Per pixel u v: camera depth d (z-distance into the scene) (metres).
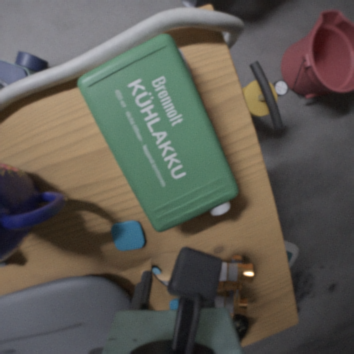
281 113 0.982
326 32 0.754
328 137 1.024
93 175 0.236
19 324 0.247
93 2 0.813
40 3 0.792
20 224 0.141
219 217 0.258
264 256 0.277
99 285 0.246
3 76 0.650
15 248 0.174
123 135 0.168
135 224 0.247
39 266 0.261
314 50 0.910
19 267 0.260
